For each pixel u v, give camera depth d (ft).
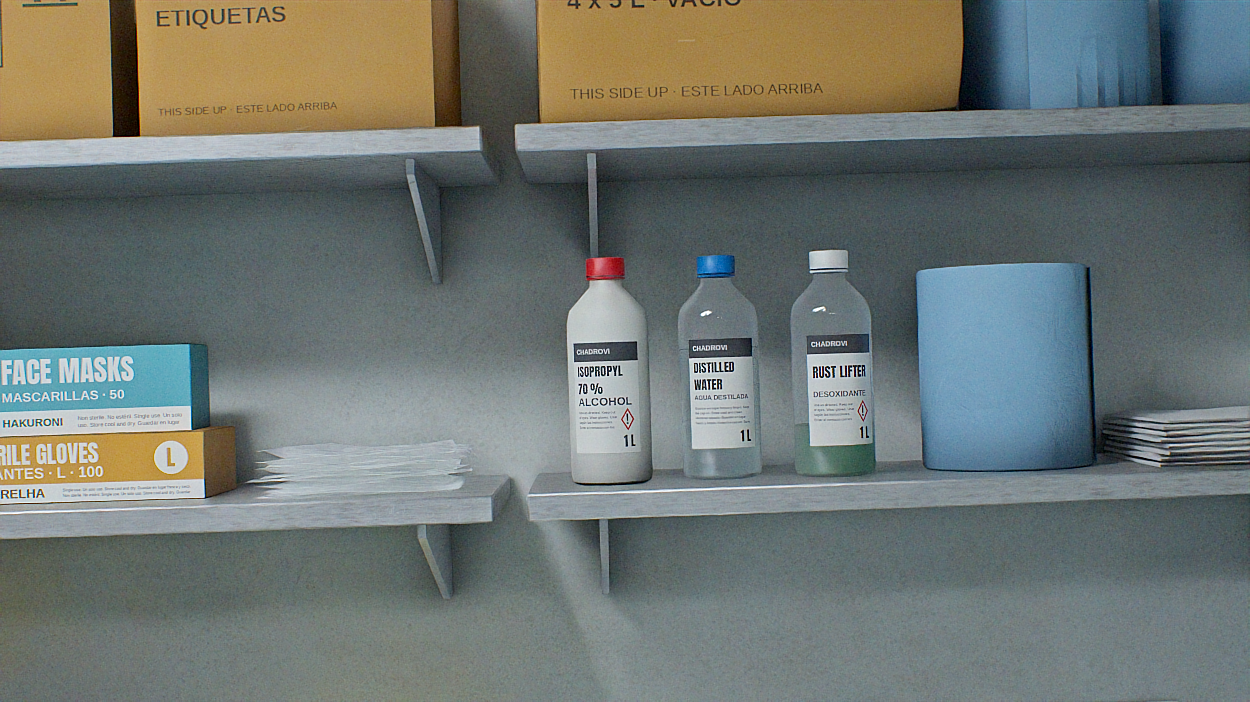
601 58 5.253
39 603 6.130
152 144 5.174
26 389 5.465
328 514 5.172
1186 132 5.270
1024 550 6.198
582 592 6.167
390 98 5.276
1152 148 5.677
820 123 5.212
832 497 5.201
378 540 6.155
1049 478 5.214
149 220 6.151
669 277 6.184
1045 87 5.405
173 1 5.291
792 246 6.193
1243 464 5.393
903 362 6.196
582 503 5.187
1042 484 5.213
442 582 5.822
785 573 6.181
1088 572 6.201
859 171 6.108
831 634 6.182
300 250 6.160
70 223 6.146
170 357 5.498
